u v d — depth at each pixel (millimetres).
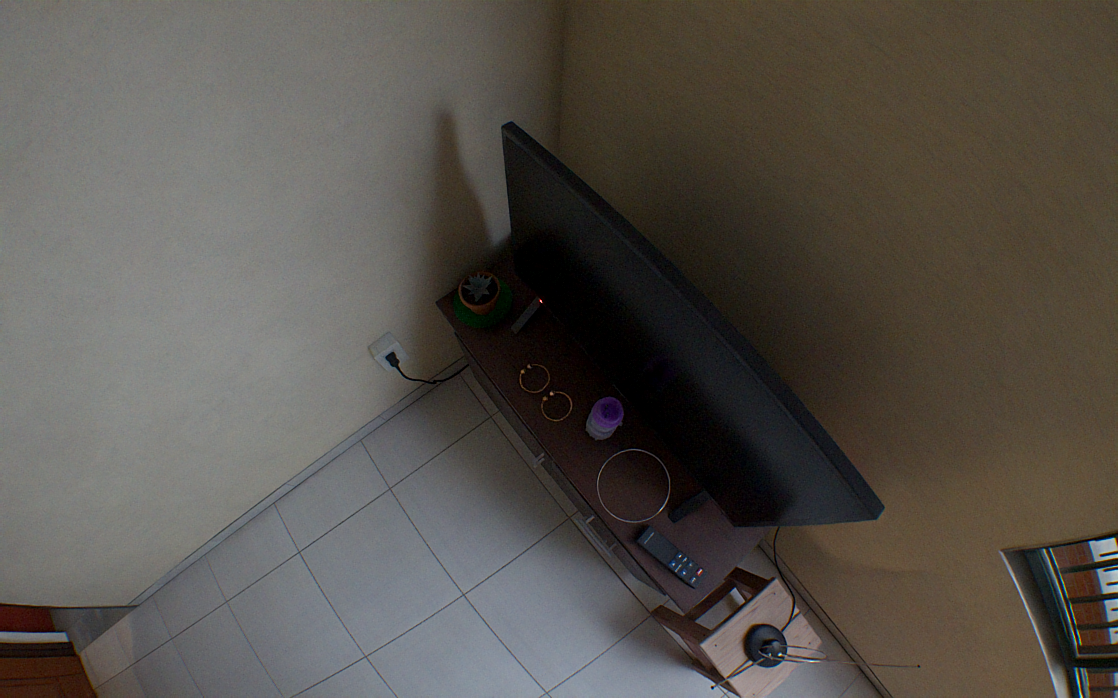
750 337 810
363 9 435
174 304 561
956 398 440
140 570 968
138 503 782
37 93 174
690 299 478
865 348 564
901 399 540
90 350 457
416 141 696
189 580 1190
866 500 384
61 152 252
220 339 698
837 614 1091
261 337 783
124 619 1043
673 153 685
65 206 299
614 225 517
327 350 979
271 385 916
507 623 1243
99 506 657
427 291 1086
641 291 556
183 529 1032
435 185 816
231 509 1179
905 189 376
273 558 1276
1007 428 368
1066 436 273
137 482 738
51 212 283
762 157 538
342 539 1329
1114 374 188
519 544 1354
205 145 427
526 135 581
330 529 1341
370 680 1125
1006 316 322
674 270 493
